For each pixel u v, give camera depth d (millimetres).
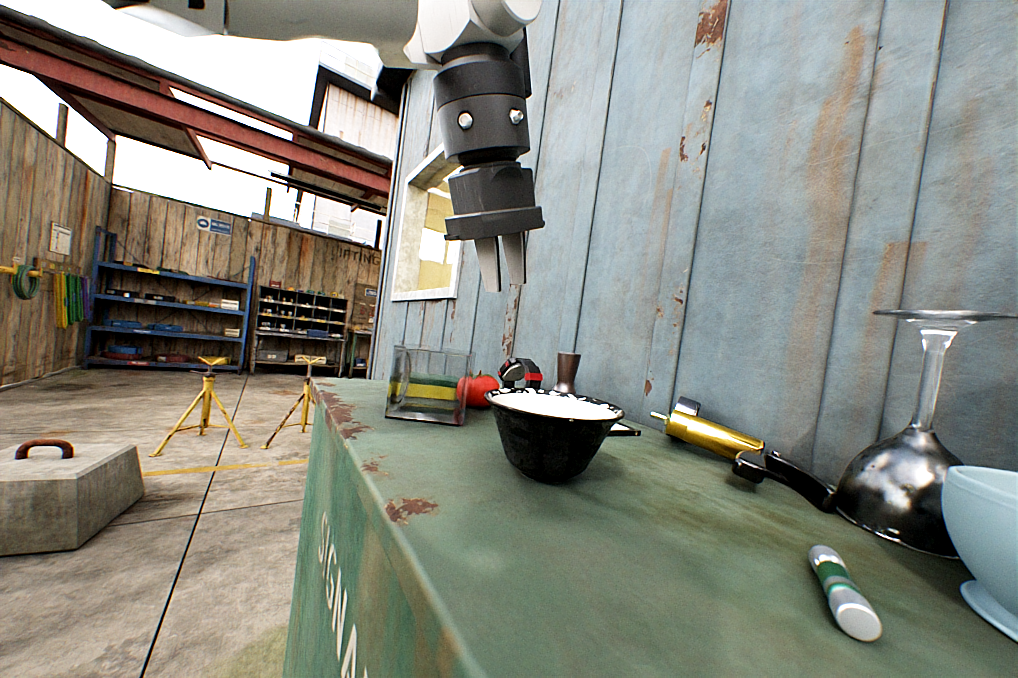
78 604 1208
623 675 107
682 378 471
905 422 305
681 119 510
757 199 417
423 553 152
